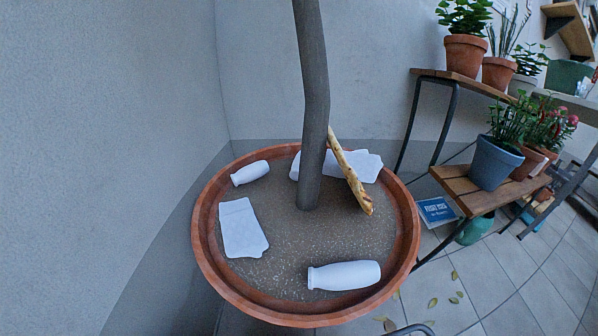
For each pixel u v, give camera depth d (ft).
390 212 0.954
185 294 0.747
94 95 0.326
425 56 1.265
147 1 0.422
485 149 0.716
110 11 0.256
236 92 1.643
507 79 0.722
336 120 1.781
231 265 0.671
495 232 1.303
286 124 1.832
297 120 1.802
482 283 0.792
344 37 1.295
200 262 0.563
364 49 1.341
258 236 0.822
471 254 1.218
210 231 0.862
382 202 1.049
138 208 0.589
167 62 0.765
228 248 0.733
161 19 0.582
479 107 1.444
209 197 1.062
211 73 1.377
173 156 0.943
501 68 0.722
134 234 0.519
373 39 1.270
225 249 0.727
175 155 0.965
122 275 0.358
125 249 0.434
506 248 0.966
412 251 0.567
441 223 1.874
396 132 1.809
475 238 1.245
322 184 1.277
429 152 1.934
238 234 0.825
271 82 1.585
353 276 0.512
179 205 0.965
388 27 1.171
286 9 1.164
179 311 0.612
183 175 1.051
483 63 0.934
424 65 1.324
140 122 0.632
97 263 0.260
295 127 1.847
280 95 1.658
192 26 0.906
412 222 0.745
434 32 1.083
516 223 1.192
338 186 1.246
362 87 1.562
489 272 0.852
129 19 0.373
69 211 0.210
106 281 0.264
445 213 2.004
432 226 1.878
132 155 0.583
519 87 0.785
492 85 0.902
